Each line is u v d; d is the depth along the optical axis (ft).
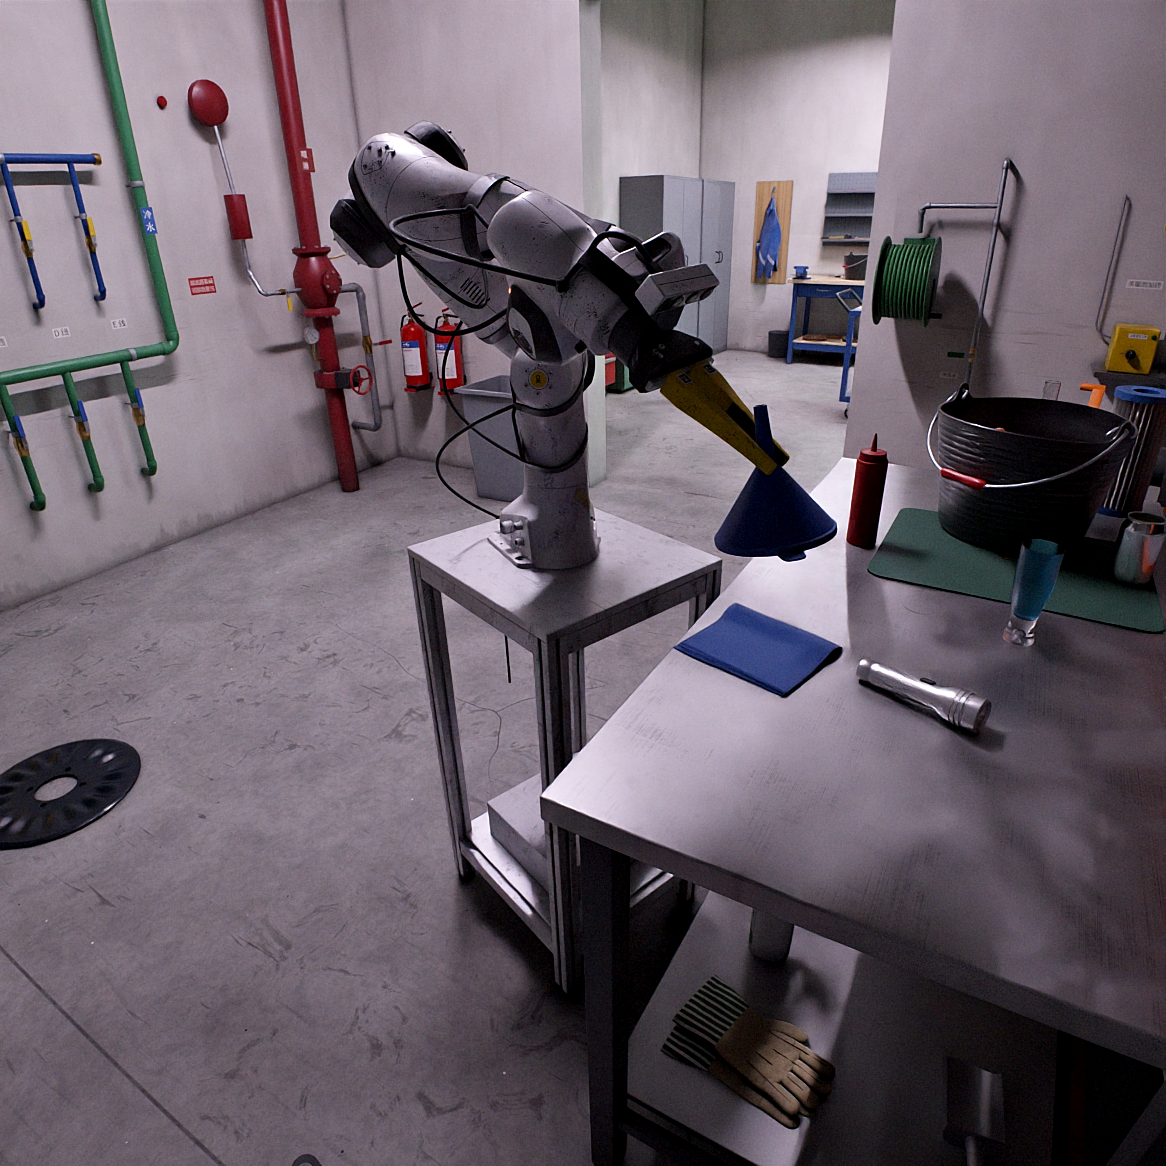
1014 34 8.099
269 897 5.539
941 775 2.596
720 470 14.718
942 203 9.028
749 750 2.756
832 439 16.613
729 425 2.149
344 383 12.898
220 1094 4.206
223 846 6.012
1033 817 2.393
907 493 5.246
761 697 3.059
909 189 9.327
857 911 2.093
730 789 2.570
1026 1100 3.474
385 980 4.902
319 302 12.374
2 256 8.991
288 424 13.478
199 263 11.318
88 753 7.063
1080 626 3.504
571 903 4.397
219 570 10.983
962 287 9.478
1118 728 2.793
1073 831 2.329
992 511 4.160
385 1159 3.897
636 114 21.576
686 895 5.345
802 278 23.679
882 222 9.648
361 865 5.821
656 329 2.223
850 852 2.294
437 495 13.764
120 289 10.376
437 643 4.718
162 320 10.772
